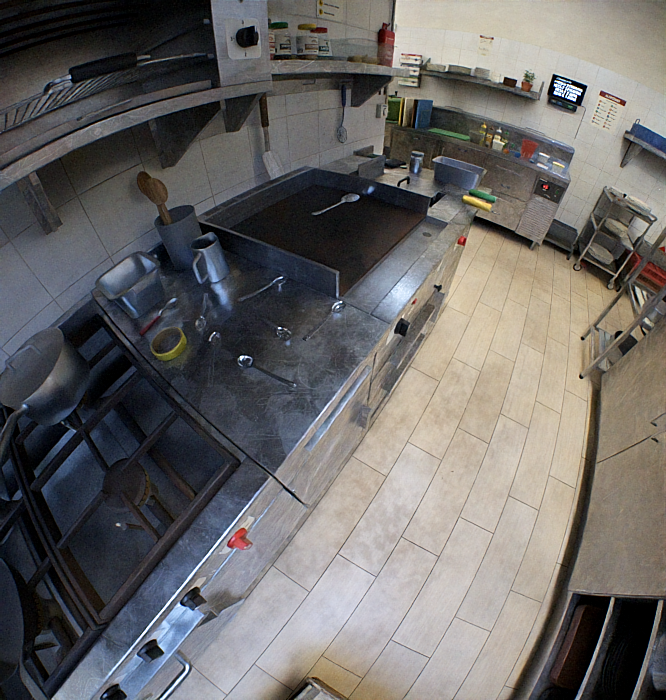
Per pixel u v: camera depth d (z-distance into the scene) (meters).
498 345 1.774
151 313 0.635
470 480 1.246
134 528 0.381
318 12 0.642
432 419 1.448
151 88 0.415
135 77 0.348
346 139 1.210
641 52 0.990
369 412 0.917
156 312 0.638
